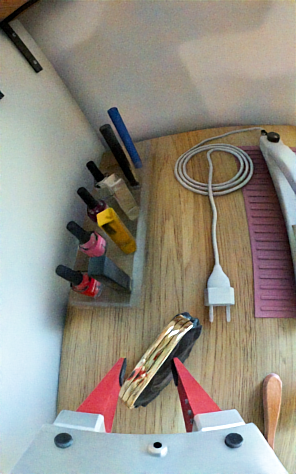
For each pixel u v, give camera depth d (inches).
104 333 9.49
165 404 7.34
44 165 9.32
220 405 6.60
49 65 7.91
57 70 8.61
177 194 11.02
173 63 8.41
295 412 5.31
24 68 6.19
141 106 12.05
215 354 7.47
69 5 3.59
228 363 7.15
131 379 5.18
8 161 7.03
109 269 7.34
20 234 8.07
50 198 9.97
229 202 9.69
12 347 7.18
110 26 5.71
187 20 5.01
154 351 5.40
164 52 7.64
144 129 14.16
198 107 11.62
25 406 7.08
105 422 2.94
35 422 7.34
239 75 8.29
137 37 6.62
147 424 7.21
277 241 8.02
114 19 5.19
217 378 7.07
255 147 10.33
